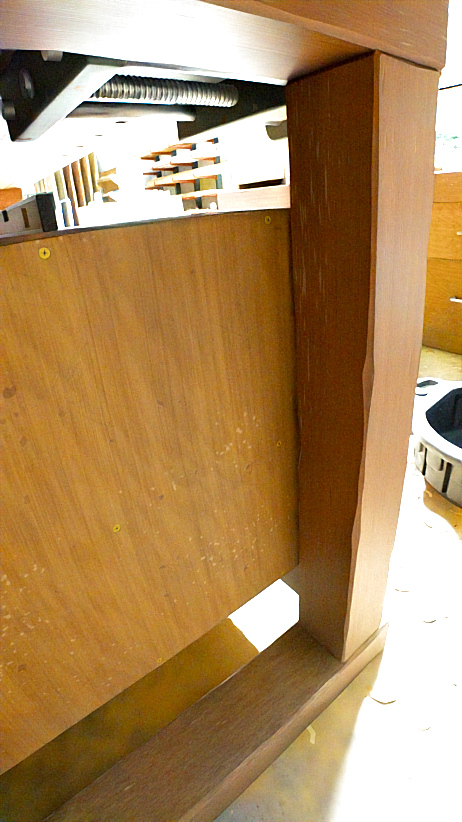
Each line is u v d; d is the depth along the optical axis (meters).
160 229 0.289
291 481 0.479
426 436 0.863
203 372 0.353
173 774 0.428
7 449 0.267
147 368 0.318
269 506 0.467
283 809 0.439
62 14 0.167
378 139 0.266
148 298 0.300
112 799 0.408
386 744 0.490
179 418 0.351
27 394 0.265
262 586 0.511
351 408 0.371
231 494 0.421
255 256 0.350
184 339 0.331
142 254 0.287
